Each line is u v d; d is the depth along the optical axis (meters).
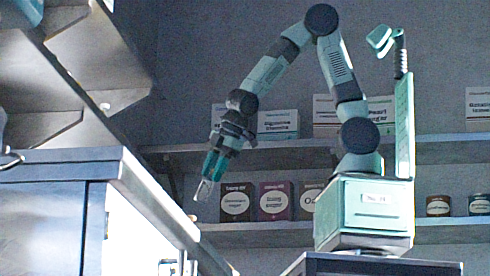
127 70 4.163
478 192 4.997
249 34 5.428
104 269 2.395
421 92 5.184
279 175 5.186
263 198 4.973
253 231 4.832
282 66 3.449
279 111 5.081
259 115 5.094
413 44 5.262
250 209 4.964
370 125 3.341
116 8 4.886
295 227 4.785
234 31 5.447
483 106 4.908
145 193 2.618
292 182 5.165
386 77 5.237
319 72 5.304
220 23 5.473
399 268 3.043
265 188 4.985
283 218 4.920
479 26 5.231
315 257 3.007
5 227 2.448
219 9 5.497
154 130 5.365
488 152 4.897
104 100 4.328
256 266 5.075
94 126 3.692
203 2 5.524
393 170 5.096
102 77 4.230
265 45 5.395
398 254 3.225
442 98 5.158
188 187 5.247
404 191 3.192
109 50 4.002
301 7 5.422
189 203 5.223
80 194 2.440
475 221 4.656
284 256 5.066
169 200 2.794
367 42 3.366
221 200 5.002
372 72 5.257
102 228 2.409
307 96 5.278
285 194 4.951
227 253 5.118
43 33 3.438
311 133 5.220
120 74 4.200
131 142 5.023
